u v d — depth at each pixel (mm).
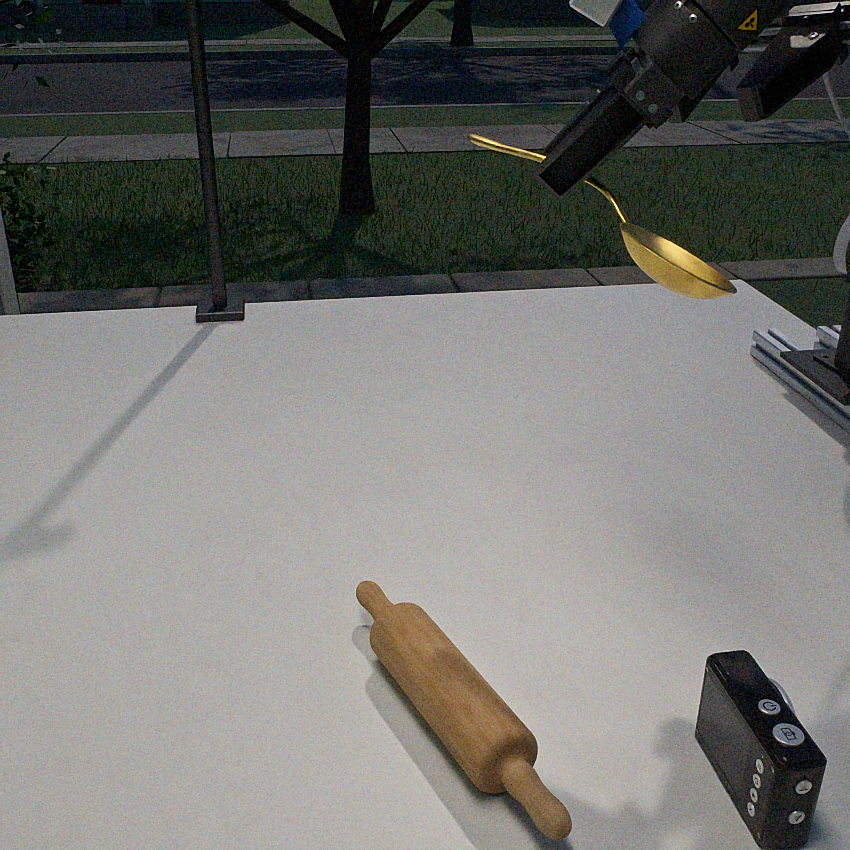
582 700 605
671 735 578
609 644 654
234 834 512
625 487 847
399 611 618
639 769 553
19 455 901
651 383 1053
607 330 1201
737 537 774
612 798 534
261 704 602
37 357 1121
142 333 1192
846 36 632
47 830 514
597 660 639
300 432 945
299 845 506
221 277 1228
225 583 718
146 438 933
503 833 513
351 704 602
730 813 525
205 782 545
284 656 643
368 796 536
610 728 583
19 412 986
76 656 643
